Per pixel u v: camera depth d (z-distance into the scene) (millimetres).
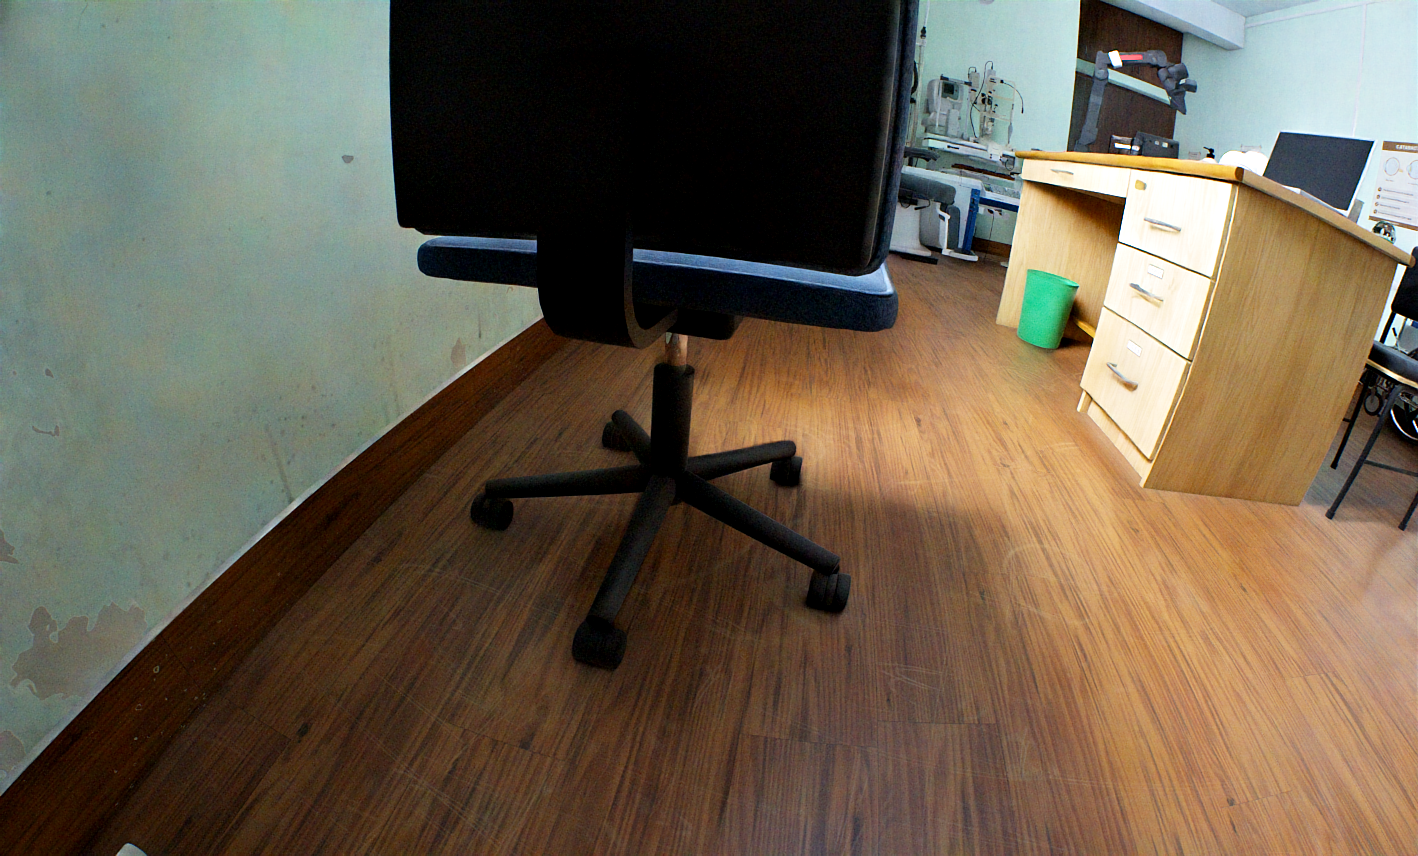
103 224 291
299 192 539
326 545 664
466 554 749
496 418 1120
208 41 336
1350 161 632
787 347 1631
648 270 461
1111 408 1184
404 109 384
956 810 429
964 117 3873
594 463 1002
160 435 394
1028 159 1798
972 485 1014
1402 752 293
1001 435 1218
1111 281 1220
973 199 3635
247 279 490
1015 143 3866
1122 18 3808
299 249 565
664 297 468
